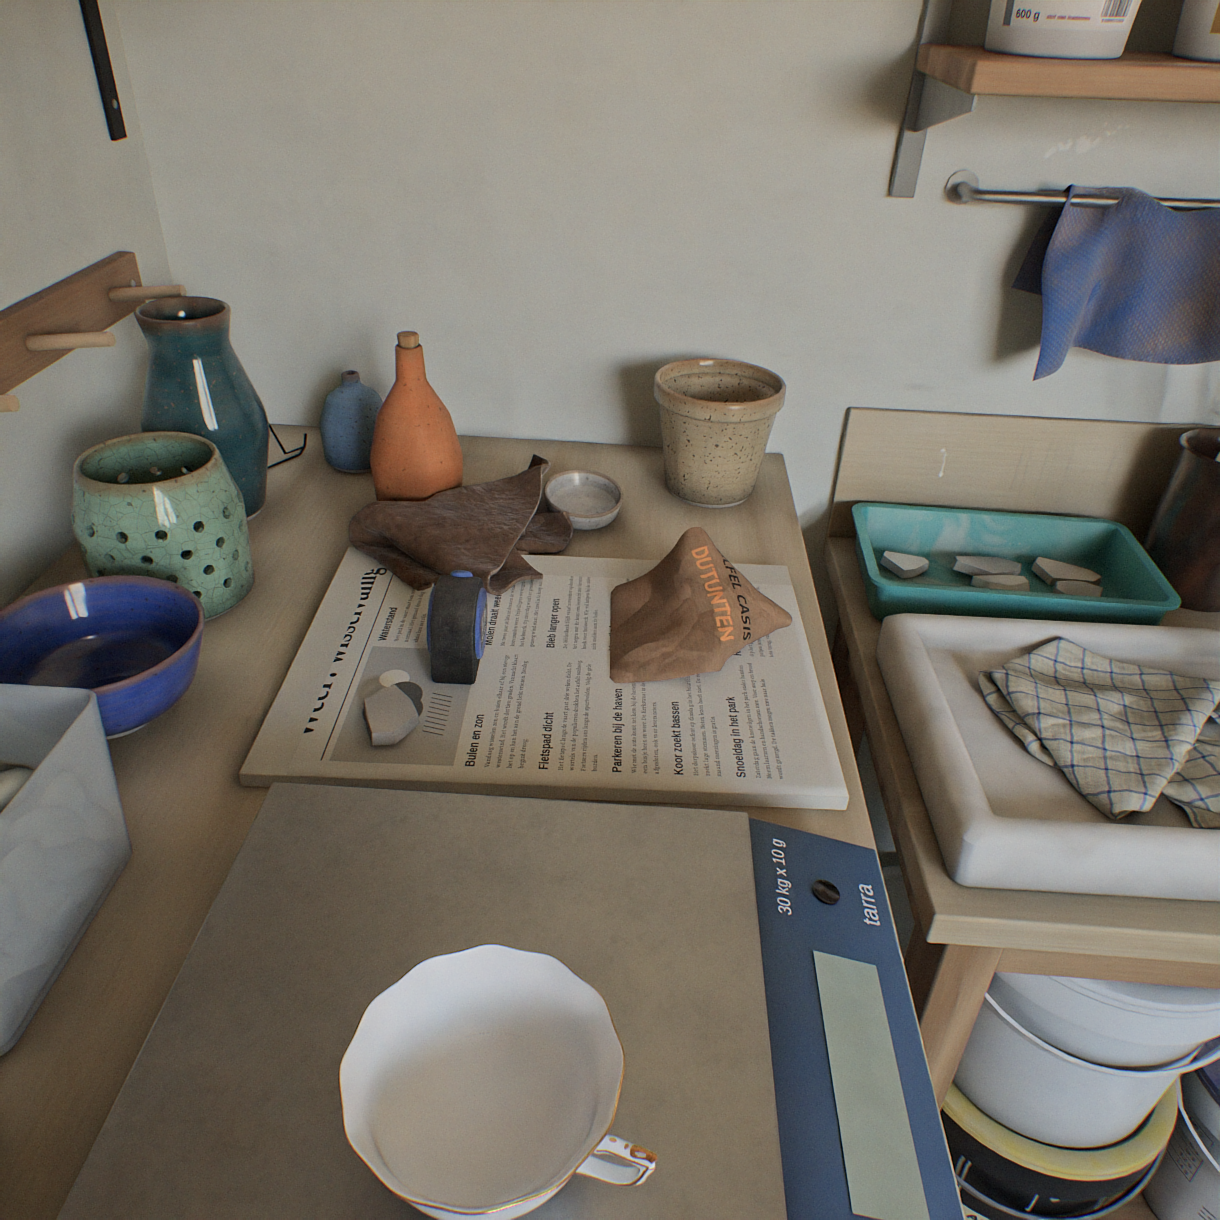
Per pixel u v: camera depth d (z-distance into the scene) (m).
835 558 1.141
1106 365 1.070
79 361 0.904
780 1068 0.446
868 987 0.498
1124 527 1.114
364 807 0.559
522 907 0.505
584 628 0.800
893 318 1.053
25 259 0.820
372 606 0.814
